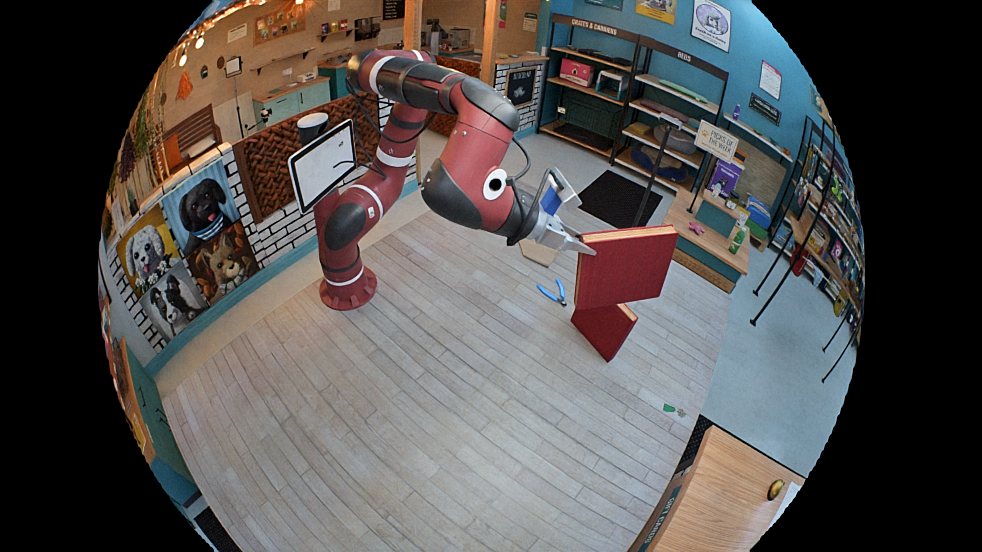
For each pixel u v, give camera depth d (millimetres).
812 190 1545
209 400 785
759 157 3021
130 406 791
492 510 704
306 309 1085
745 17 1908
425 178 499
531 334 1088
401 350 1014
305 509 637
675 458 789
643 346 1073
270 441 751
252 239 2056
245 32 2700
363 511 667
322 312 1084
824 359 1975
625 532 645
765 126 2756
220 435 717
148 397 1139
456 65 3349
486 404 913
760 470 651
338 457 760
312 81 3776
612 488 742
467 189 482
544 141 4272
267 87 3592
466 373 977
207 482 586
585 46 3788
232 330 1963
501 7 4081
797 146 2499
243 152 1678
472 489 741
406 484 735
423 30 5098
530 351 1043
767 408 1734
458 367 989
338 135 830
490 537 651
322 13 3483
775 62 2039
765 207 3007
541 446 832
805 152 2428
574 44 3862
